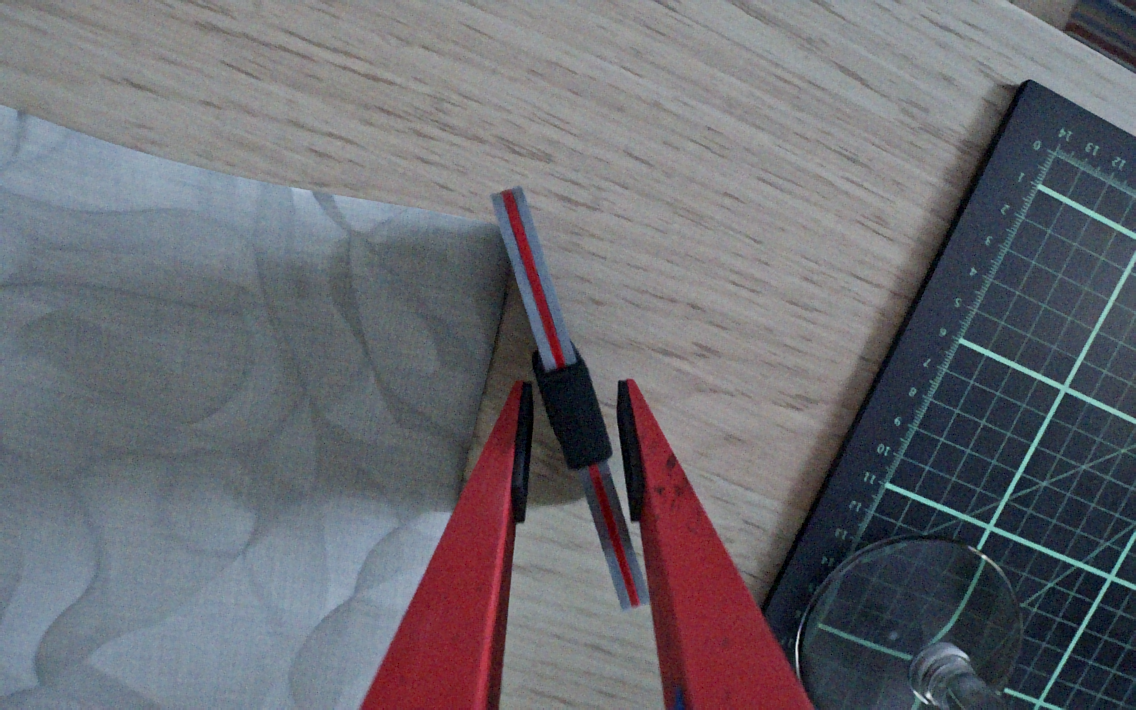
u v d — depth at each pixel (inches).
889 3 5.31
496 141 5.22
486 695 2.39
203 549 5.56
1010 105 5.52
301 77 5.00
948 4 5.36
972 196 5.53
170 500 5.46
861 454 5.86
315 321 5.31
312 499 5.57
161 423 5.34
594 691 6.17
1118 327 5.87
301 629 5.77
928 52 5.41
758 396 5.80
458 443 5.59
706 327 5.65
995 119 5.56
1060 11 39.76
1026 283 5.71
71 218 5.00
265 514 5.56
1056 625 6.37
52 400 5.23
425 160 5.19
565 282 5.47
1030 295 5.74
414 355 5.42
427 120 5.14
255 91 4.99
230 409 5.38
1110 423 6.03
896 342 5.74
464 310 5.40
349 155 5.14
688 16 5.19
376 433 5.51
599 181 5.35
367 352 5.39
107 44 4.84
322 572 5.69
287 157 5.10
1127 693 6.59
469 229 5.29
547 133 5.24
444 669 2.26
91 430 5.30
